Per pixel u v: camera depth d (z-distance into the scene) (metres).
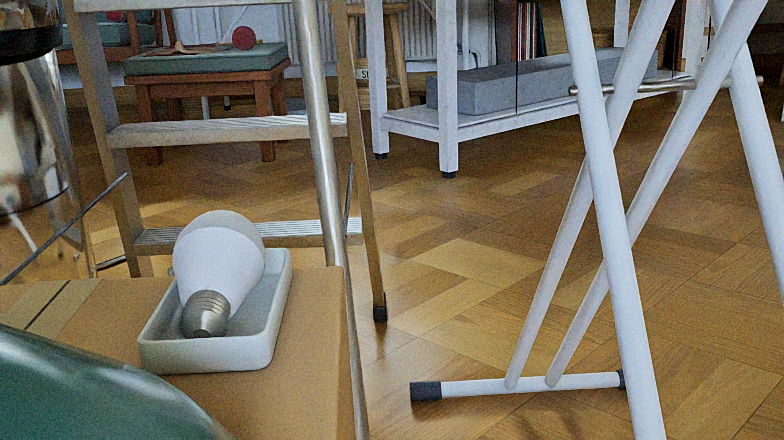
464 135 2.192
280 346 0.439
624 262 0.490
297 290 0.514
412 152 2.520
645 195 0.661
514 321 1.324
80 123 3.285
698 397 1.077
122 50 2.882
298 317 0.474
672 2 0.468
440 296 1.436
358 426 0.721
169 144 1.103
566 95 2.536
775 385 1.097
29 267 1.025
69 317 0.490
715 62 0.518
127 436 0.246
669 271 1.498
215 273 0.443
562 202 1.942
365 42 3.514
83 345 0.452
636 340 0.472
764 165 0.516
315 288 0.516
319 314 0.477
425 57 3.541
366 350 1.250
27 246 1.017
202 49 2.487
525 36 3.263
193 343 0.405
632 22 3.587
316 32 0.707
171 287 0.474
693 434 0.996
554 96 2.500
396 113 2.396
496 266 1.562
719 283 1.435
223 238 0.462
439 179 2.197
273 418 0.370
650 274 1.488
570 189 2.045
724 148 2.379
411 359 1.215
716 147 2.396
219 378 0.408
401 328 1.319
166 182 2.304
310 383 0.399
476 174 2.229
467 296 1.430
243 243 0.467
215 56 2.364
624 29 3.065
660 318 1.310
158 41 3.348
